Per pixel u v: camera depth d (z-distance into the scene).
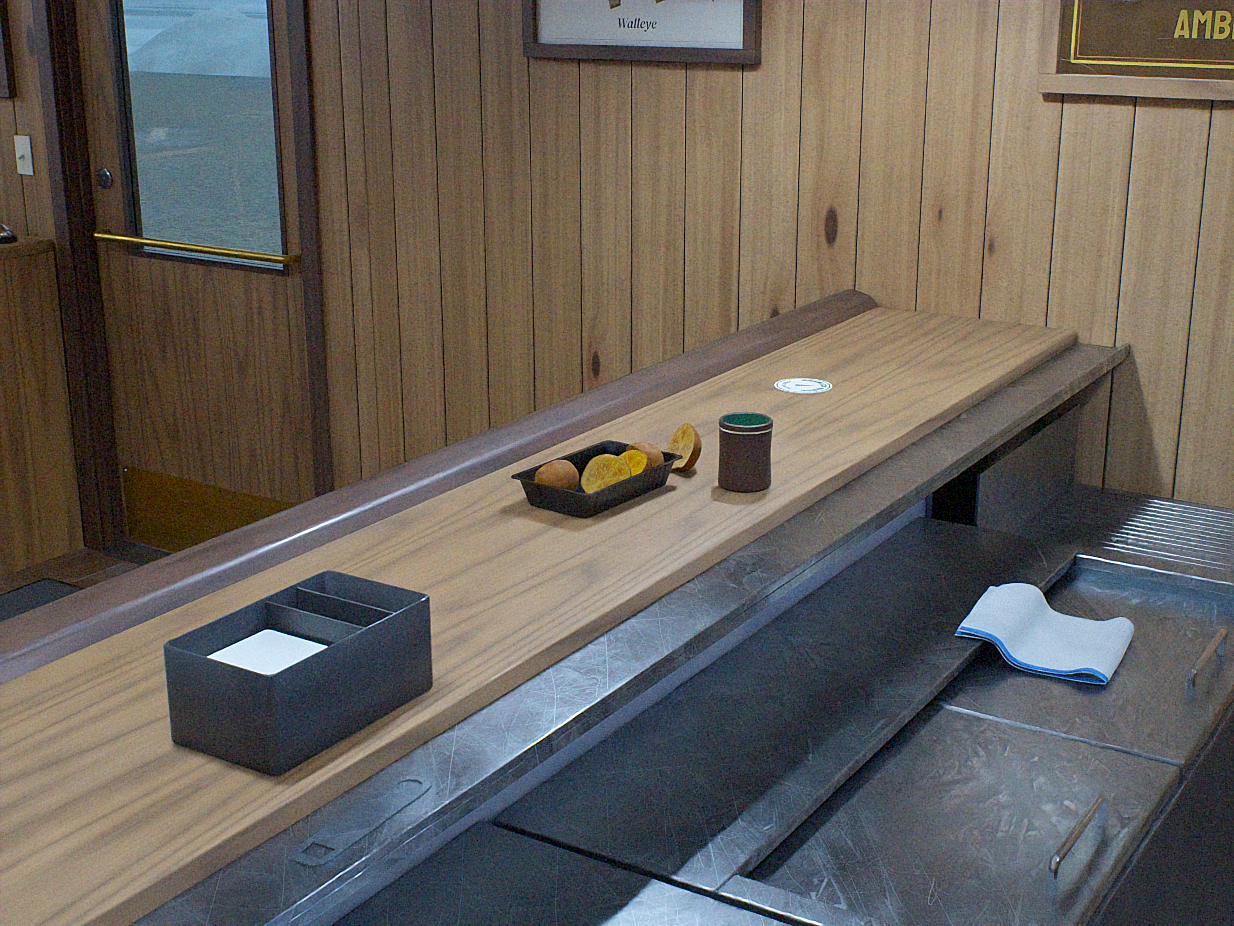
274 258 4.539
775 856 1.933
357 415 4.514
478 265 4.164
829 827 1.996
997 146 3.377
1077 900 1.843
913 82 3.438
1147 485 3.386
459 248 4.183
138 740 1.647
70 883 1.397
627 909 1.746
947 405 2.832
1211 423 3.285
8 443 4.967
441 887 1.787
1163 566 2.730
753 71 3.626
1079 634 2.517
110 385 5.138
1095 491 3.378
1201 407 3.288
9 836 1.470
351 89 4.240
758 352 3.166
